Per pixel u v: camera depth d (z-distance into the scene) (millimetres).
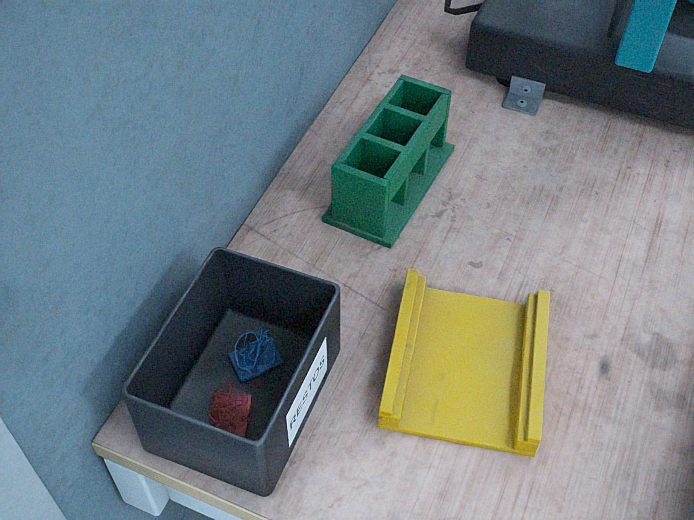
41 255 416
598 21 710
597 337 577
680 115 690
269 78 607
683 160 690
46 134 389
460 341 569
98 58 408
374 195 596
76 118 407
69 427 496
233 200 616
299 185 671
